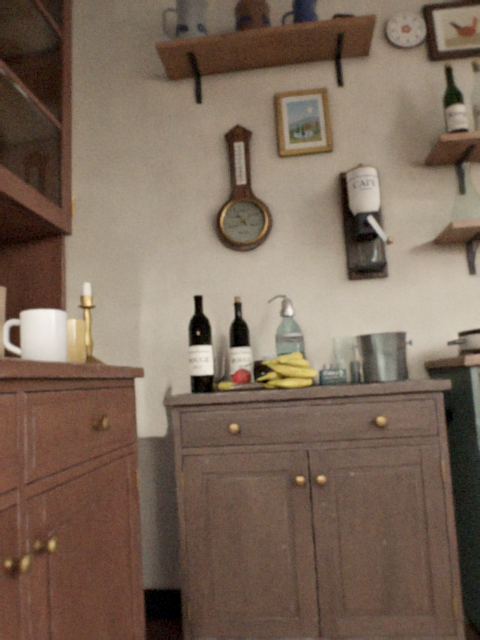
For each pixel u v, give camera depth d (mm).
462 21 1800
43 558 734
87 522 899
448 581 1218
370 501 1266
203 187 1862
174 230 1856
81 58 1997
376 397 1295
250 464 1314
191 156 1884
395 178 1777
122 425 1111
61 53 1301
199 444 1337
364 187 1652
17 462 690
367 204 1651
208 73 1903
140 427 1781
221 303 1800
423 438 1268
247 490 1308
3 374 640
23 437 710
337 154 1814
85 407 924
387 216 1764
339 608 1247
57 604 765
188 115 1906
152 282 1842
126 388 1162
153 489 1749
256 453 1316
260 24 1743
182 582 1298
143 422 1782
